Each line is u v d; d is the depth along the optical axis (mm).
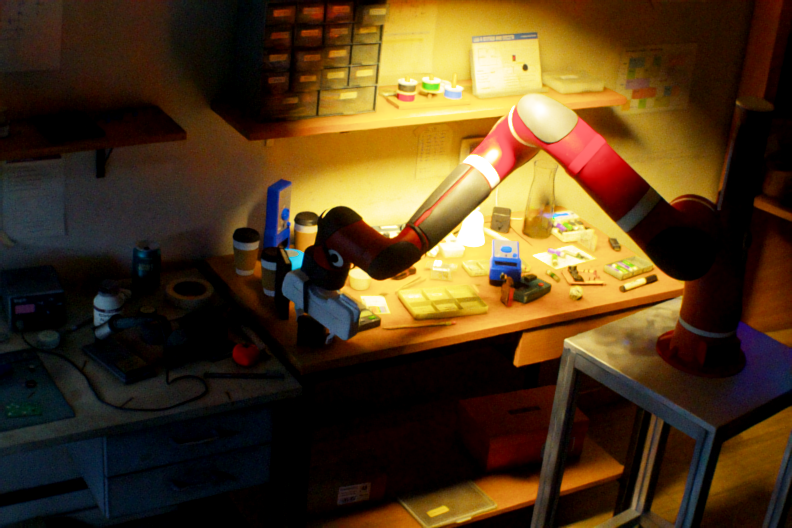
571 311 3027
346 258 2585
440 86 3138
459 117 3038
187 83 2880
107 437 2443
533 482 3404
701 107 3793
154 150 2909
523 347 2999
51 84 2705
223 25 2864
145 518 3334
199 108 2924
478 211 3303
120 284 2954
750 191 2627
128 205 2933
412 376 3640
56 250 2883
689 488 2642
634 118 3665
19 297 2663
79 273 2940
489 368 3790
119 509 2532
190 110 2913
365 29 2856
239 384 2609
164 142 2913
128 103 2823
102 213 2906
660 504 3637
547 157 3552
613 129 3639
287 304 2824
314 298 2690
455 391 3757
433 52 3200
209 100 2928
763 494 3728
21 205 2787
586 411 4075
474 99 3136
